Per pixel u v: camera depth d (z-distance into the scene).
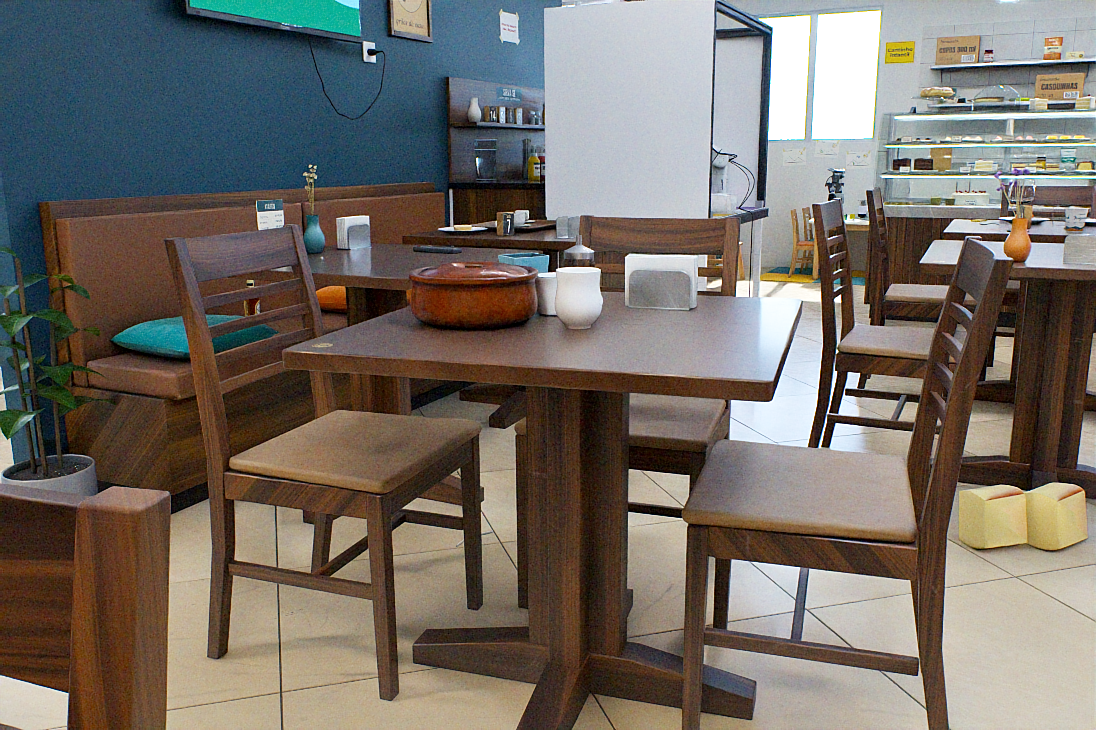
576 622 1.793
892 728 1.764
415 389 3.904
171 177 3.222
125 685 0.424
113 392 2.814
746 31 4.889
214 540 1.954
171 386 2.703
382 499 1.771
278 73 3.643
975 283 1.634
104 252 2.880
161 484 2.793
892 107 8.235
